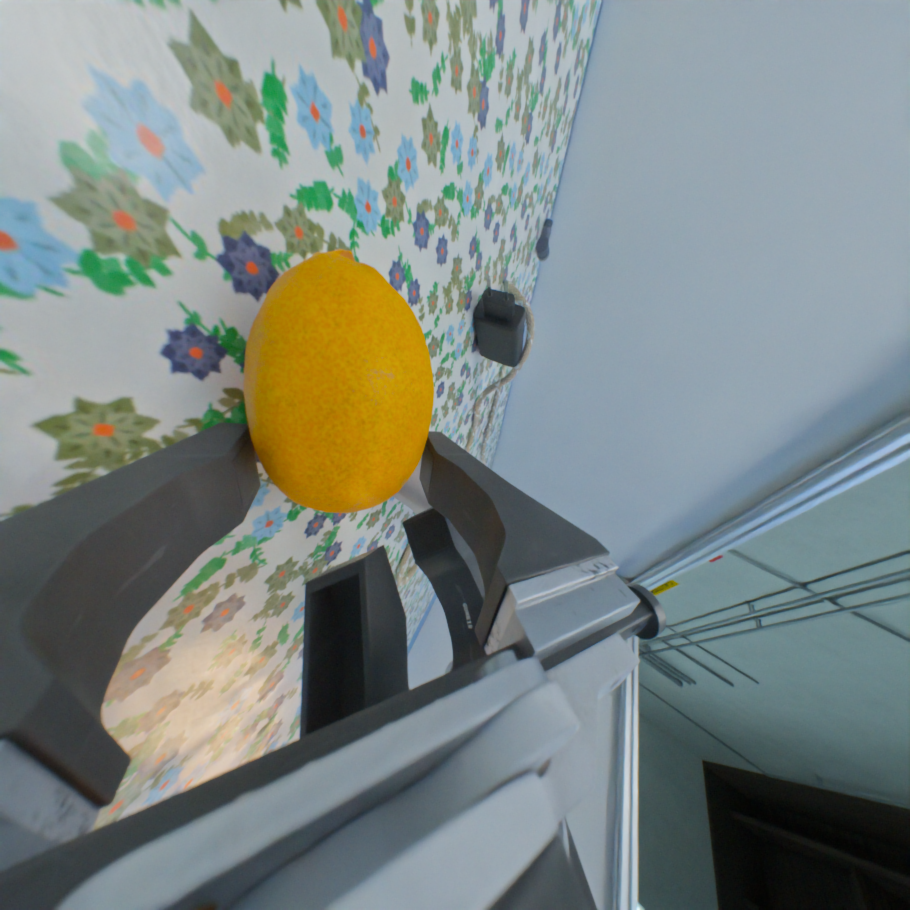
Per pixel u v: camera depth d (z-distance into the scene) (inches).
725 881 108.33
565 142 13.13
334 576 2.60
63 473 2.58
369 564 2.50
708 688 95.12
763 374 14.65
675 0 10.13
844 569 49.73
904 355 11.78
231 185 2.92
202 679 4.92
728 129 11.04
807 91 9.73
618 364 18.43
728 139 11.17
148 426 3.01
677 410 18.01
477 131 6.51
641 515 24.59
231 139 2.80
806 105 9.88
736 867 110.73
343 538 7.60
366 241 4.75
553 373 21.47
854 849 91.46
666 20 10.45
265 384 2.66
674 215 13.18
